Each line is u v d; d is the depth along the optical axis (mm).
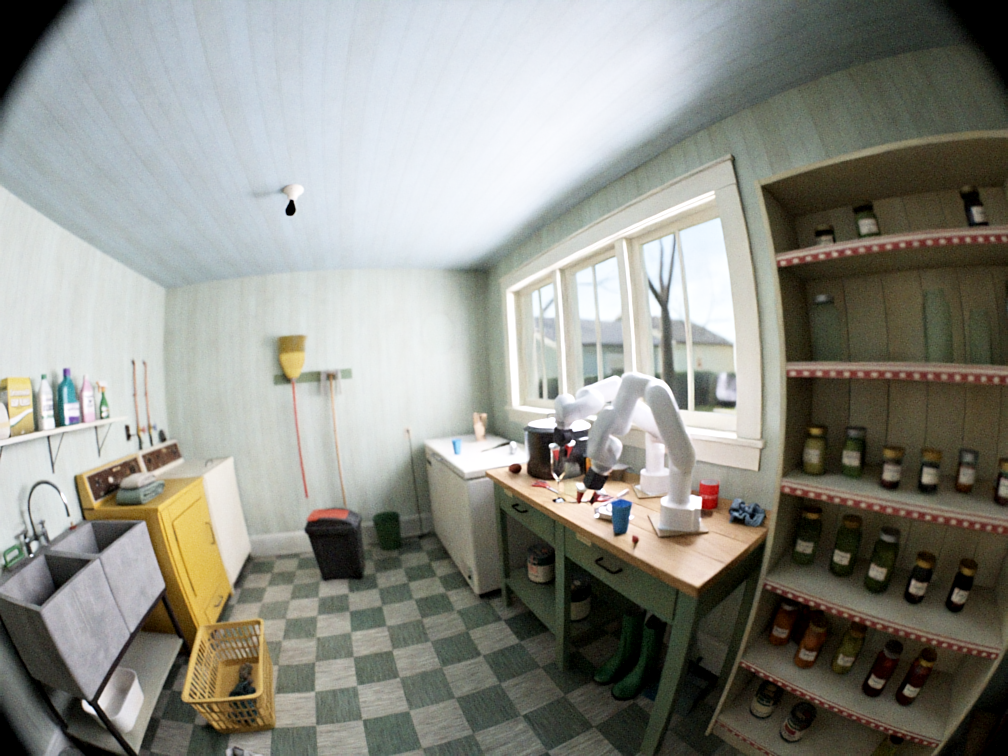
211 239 1501
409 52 691
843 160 422
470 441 2877
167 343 1981
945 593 281
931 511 322
